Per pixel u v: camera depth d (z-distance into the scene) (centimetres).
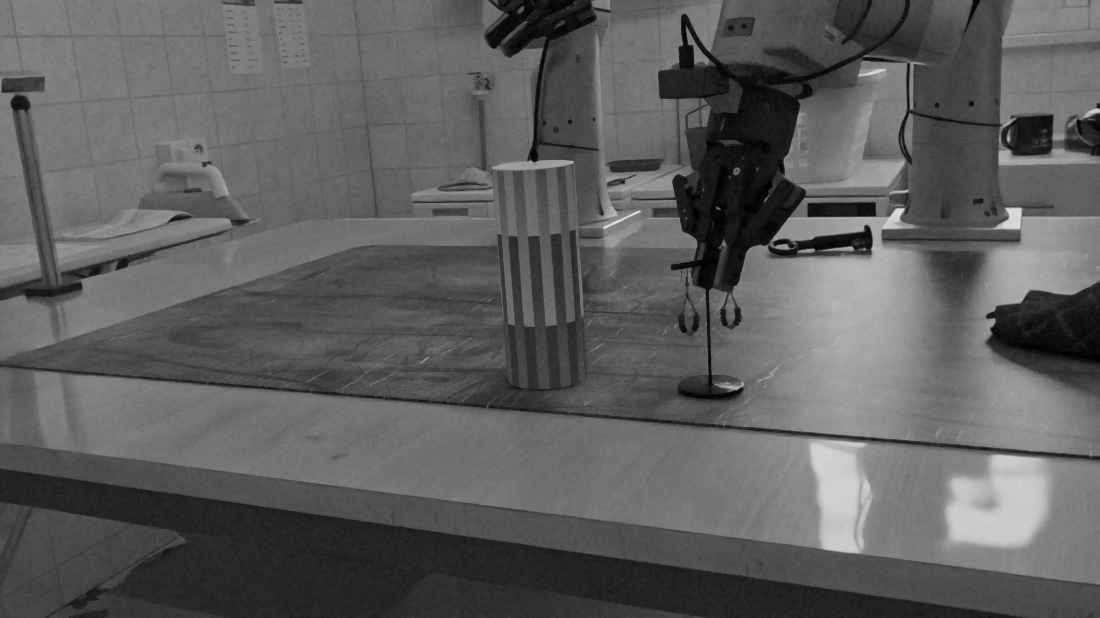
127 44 255.6
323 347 116.1
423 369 104.7
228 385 104.7
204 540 151.4
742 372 96.4
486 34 115.6
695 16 300.7
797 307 119.0
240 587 136.4
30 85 156.1
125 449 88.1
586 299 130.5
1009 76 271.9
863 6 94.6
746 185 88.2
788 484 71.6
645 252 159.3
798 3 86.2
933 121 154.2
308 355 113.2
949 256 140.8
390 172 354.0
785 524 65.6
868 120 261.1
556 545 70.0
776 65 85.9
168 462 84.3
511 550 72.9
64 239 212.2
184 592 136.1
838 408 85.0
